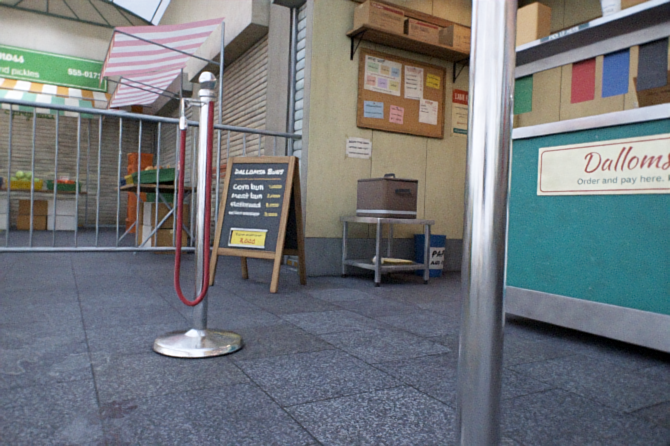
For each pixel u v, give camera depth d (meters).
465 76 4.369
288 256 4.388
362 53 3.796
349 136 3.782
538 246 2.048
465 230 0.569
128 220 8.738
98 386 1.292
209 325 2.013
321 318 2.226
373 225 3.920
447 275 4.062
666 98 1.901
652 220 1.657
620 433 1.122
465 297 0.565
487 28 0.550
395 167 4.012
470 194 0.562
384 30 3.626
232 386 1.329
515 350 1.803
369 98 3.849
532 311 2.056
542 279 2.027
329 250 3.724
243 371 1.455
